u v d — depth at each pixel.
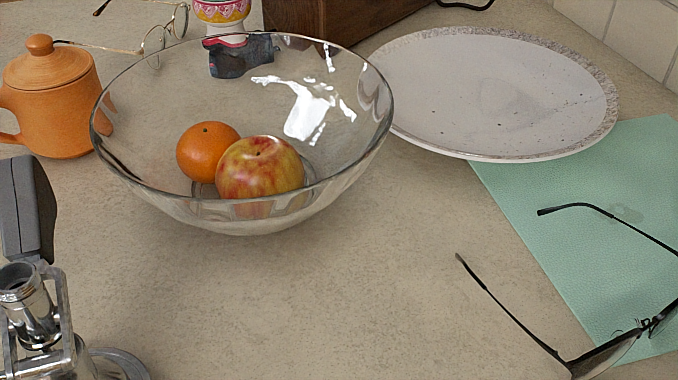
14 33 0.815
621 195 0.562
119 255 0.513
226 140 0.539
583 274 0.491
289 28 0.754
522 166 0.595
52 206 0.384
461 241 0.523
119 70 0.741
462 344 0.445
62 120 0.573
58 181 0.585
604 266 0.498
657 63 0.711
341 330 0.455
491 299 0.476
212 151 0.530
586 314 0.462
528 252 0.513
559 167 0.593
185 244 0.522
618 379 0.423
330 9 0.707
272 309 0.470
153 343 0.447
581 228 0.530
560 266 0.498
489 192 0.570
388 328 0.456
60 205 0.560
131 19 0.844
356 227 0.537
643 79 0.720
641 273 0.492
